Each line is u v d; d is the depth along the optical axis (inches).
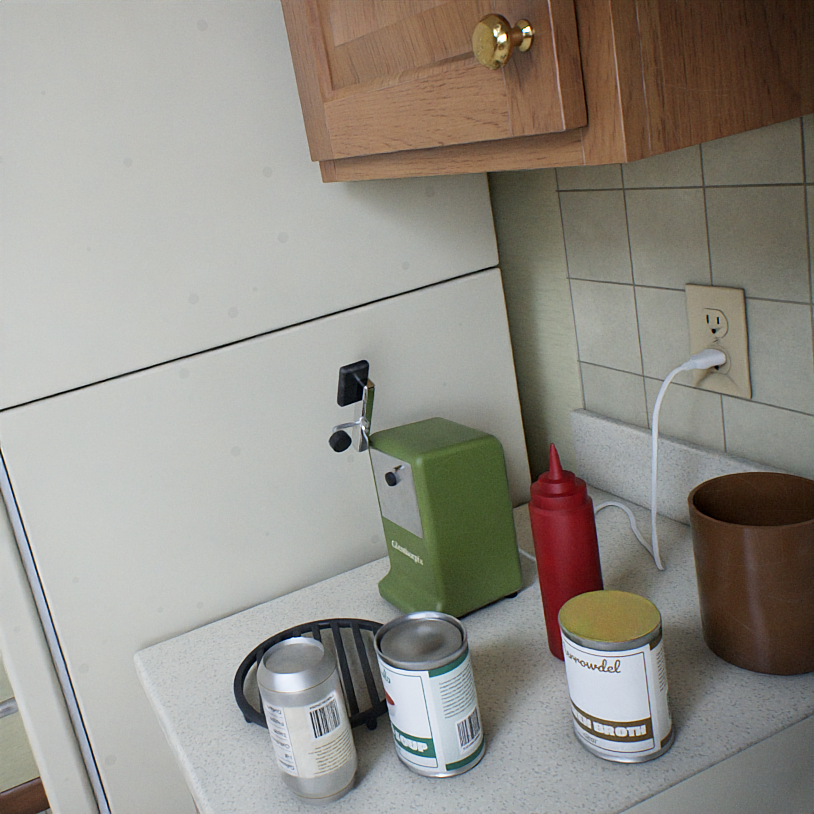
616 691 26.75
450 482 35.11
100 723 40.98
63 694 40.61
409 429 37.67
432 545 35.38
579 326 43.76
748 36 22.43
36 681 39.62
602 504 43.33
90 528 39.20
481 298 43.65
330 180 37.79
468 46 25.61
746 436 36.00
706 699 29.32
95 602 39.87
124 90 36.42
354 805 28.20
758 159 31.92
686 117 22.24
